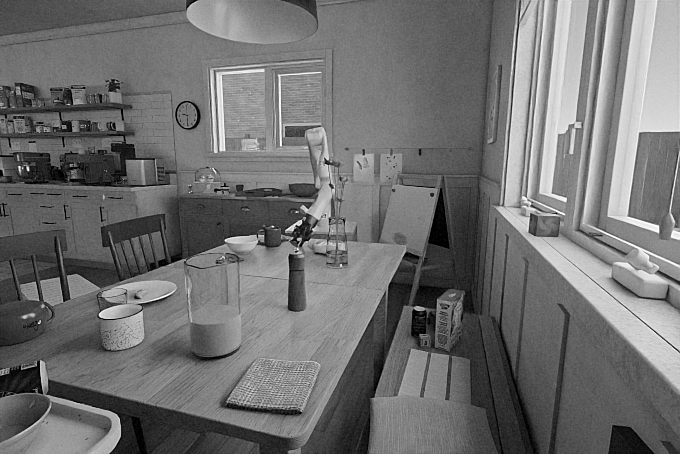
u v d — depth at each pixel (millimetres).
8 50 4585
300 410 604
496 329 1570
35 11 3766
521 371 1166
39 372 583
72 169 3918
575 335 713
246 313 1015
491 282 2017
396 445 798
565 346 764
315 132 1918
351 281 1295
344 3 3306
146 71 4038
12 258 1371
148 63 4014
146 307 1052
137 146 4225
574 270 702
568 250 866
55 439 534
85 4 3590
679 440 367
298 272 1015
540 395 934
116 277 3694
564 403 753
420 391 1131
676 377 351
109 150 4358
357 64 3358
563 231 1056
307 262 1538
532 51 1606
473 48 3059
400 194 3008
